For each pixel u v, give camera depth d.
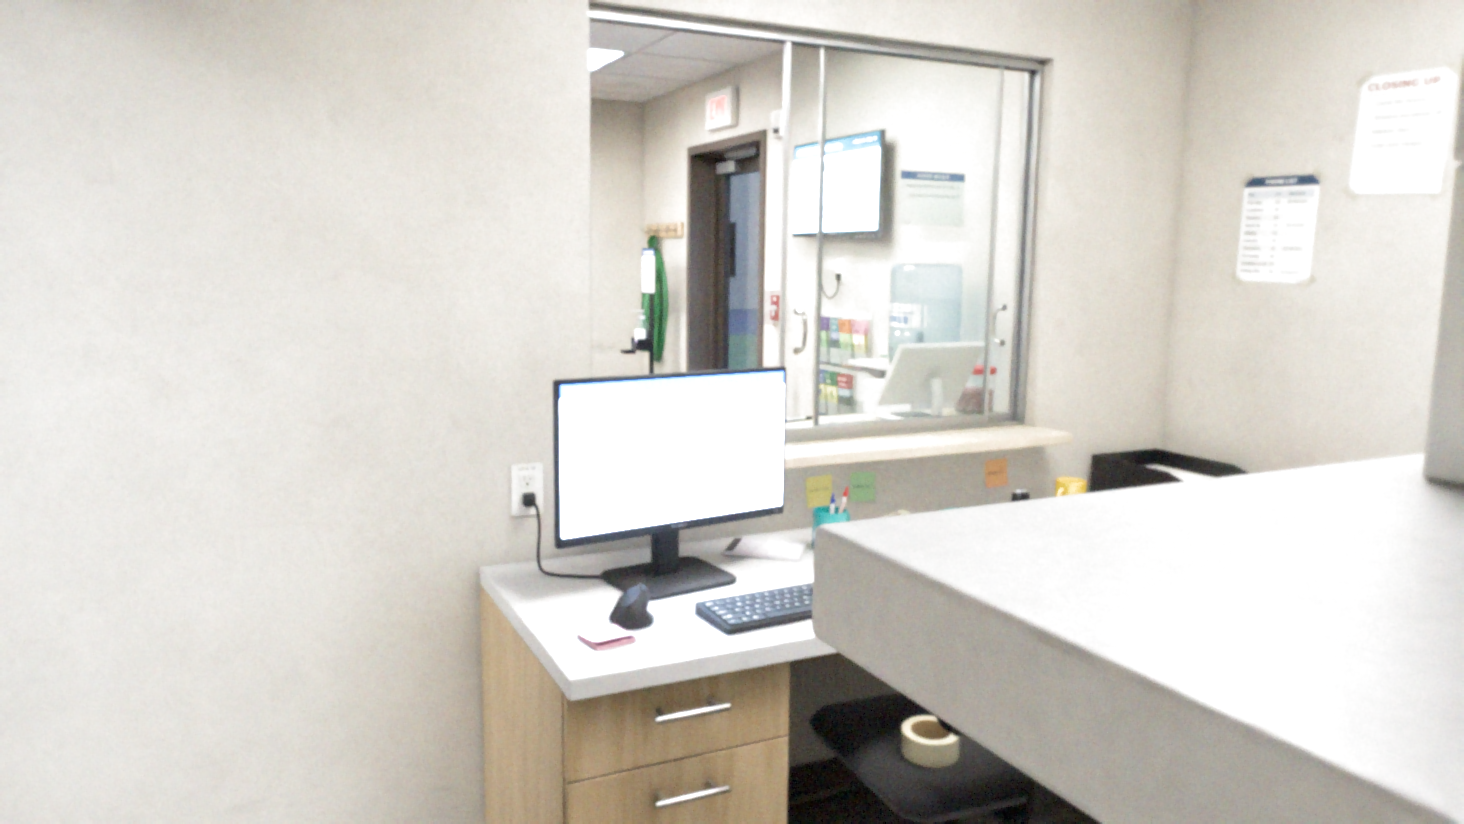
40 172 1.778
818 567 0.162
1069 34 2.726
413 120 2.034
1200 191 2.916
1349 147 2.524
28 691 1.873
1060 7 2.701
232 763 2.044
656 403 2.007
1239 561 0.145
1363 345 2.517
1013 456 2.834
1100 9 2.761
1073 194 2.804
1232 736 0.095
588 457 1.938
